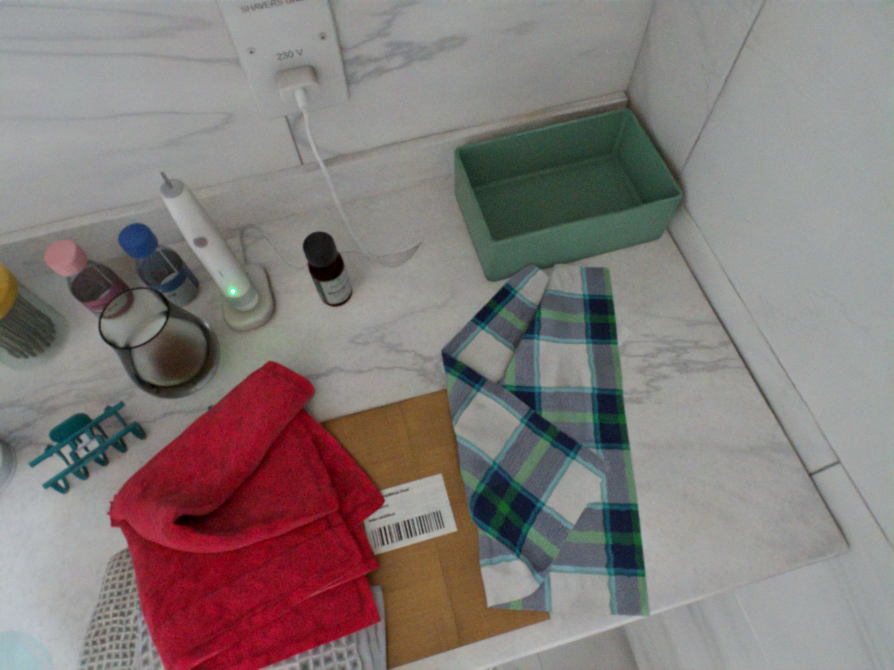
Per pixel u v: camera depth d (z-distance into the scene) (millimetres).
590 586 465
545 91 614
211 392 556
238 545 426
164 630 386
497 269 579
